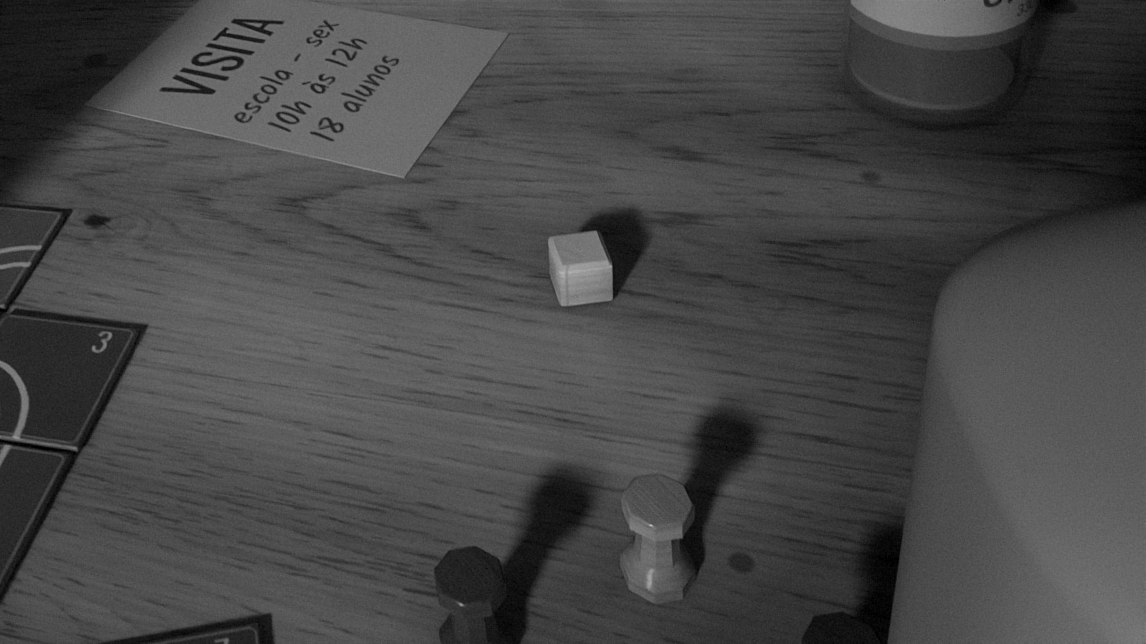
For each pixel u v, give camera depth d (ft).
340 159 1.640
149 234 1.569
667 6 1.842
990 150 1.483
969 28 1.452
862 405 1.205
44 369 1.384
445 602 1.004
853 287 1.333
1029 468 0.500
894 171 1.476
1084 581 0.465
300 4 1.992
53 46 1.992
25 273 1.527
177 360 1.381
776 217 1.438
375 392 1.303
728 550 1.097
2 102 1.874
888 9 1.488
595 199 1.508
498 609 1.081
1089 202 1.389
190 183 1.644
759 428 1.200
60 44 1.994
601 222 1.472
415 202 1.549
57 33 2.025
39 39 2.017
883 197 1.441
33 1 2.128
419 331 1.367
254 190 1.613
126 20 2.030
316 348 1.367
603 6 1.866
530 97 1.700
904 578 0.645
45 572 1.175
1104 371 0.512
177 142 1.726
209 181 1.642
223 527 1.190
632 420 1.228
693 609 1.056
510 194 1.537
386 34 1.881
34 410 1.335
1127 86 1.546
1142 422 0.489
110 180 1.674
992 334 0.552
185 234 1.559
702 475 1.165
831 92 1.618
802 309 1.317
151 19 2.021
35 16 2.083
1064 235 0.585
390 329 1.375
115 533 1.201
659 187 1.510
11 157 1.751
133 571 1.163
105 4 2.084
